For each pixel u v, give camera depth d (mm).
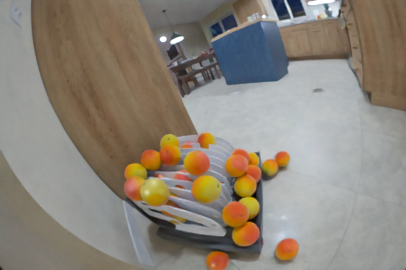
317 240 240
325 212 301
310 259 201
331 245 195
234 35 1737
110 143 579
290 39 2328
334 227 237
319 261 177
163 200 298
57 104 390
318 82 1180
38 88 274
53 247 117
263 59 1653
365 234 130
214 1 3042
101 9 390
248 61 1863
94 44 437
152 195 285
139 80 612
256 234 279
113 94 552
